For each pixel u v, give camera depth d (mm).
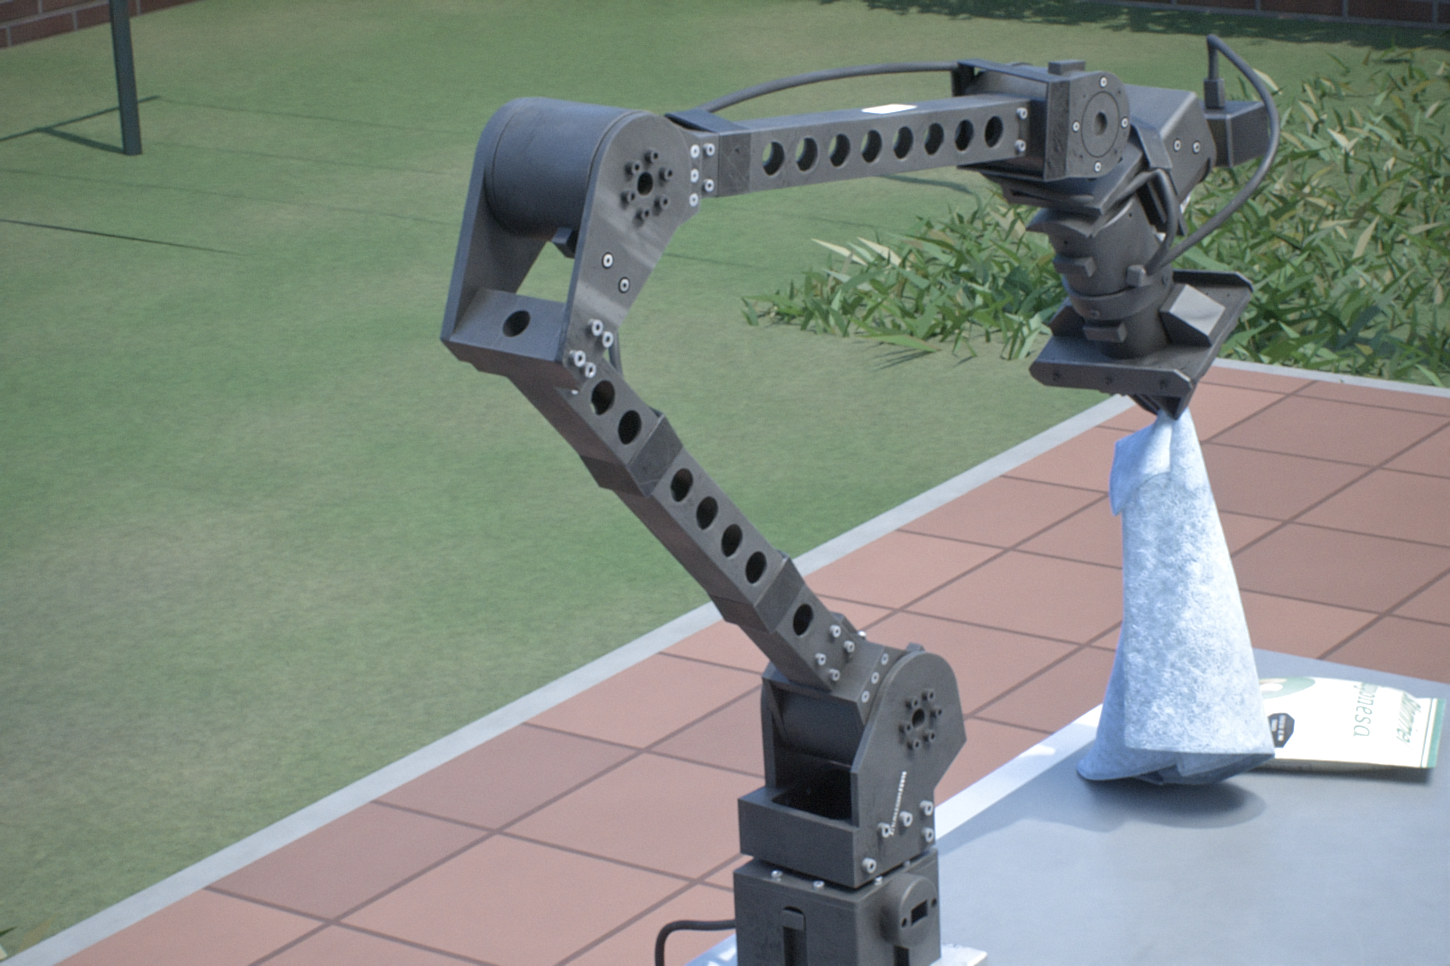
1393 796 2274
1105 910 2131
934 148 2002
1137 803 2283
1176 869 2183
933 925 2031
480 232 1769
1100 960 2066
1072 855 2210
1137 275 2088
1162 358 2125
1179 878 2170
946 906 2147
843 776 2043
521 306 1753
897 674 1964
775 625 1914
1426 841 2205
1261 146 2182
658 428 1814
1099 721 2297
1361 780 2302
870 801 1964
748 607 1902
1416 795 2274
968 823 2265
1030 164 2063
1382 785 2292
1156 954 2070
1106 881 2171
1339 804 2266
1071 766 2347
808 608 1957
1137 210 2091
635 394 1799
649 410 1809
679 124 1845
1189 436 2197
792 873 2001
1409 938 2075
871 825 1969
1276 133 2097
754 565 1937
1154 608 2219
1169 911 2125
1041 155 2014
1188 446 2198
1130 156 2081
